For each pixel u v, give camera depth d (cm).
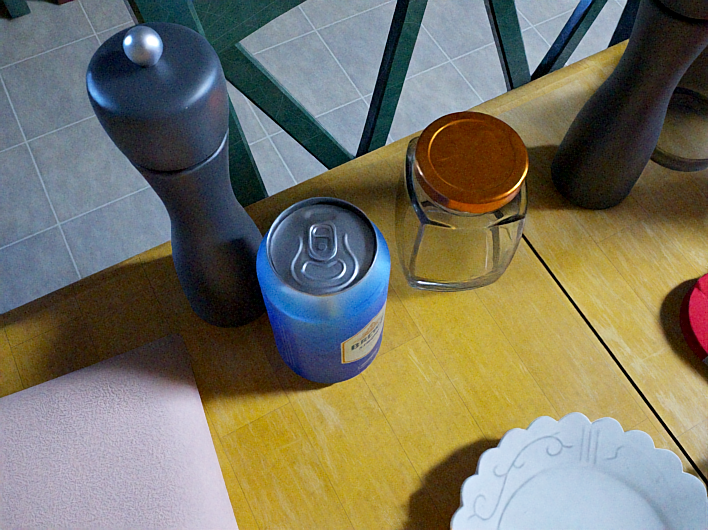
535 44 156.4
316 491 38.3
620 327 43.0
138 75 25.3
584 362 41.9
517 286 44.3
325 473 38.8
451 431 39.9
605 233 46.1
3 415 36.2
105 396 36.6
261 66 43.8
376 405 40.6
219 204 32.8
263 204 47.6
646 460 37.2
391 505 38.0
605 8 161.9
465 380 41.4
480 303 43.7
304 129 50.7
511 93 52.5
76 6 160.7
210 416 40.2
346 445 39.5
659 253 45.5
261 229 46.1
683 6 31.9
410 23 50.8
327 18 159.6
